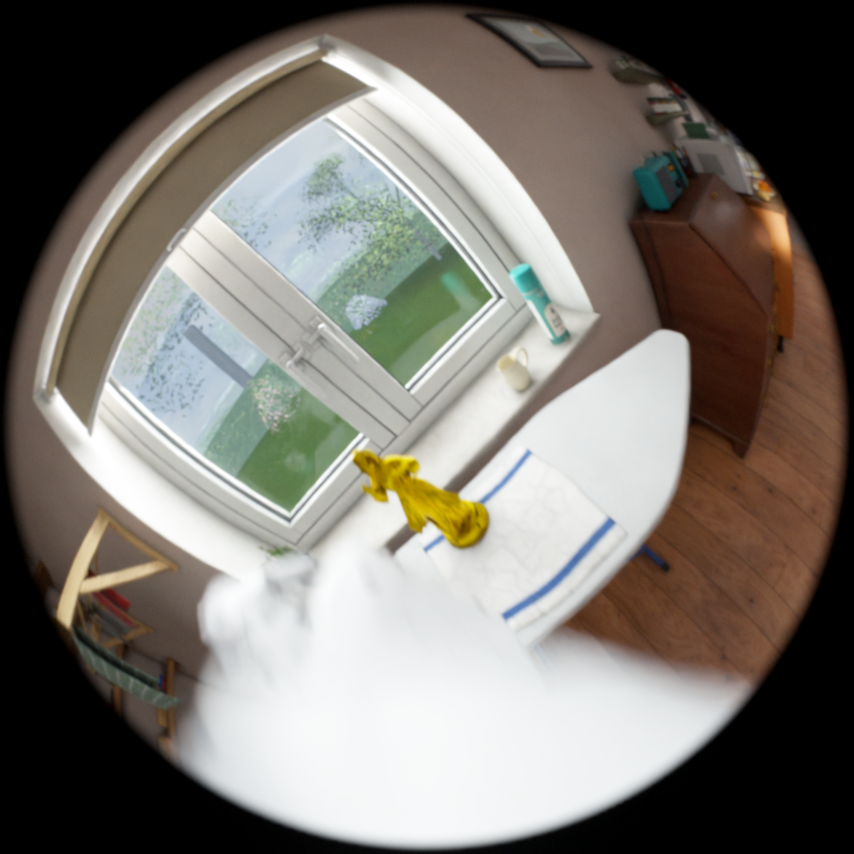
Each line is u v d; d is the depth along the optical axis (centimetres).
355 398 77.0
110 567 43.9
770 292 30.5
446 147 49.1
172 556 52.9
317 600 6.1
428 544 63.8
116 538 43.5
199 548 58.6
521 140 42.2
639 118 40.2
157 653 63.0
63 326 22.9
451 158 52.4
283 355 65.3
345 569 7.6
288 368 63.5
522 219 56.8
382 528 74.2
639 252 65.9
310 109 31.7
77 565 21.2
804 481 36.3
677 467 35.9
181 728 37.4
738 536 60.2
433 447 80.9
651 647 63.6
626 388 51.7
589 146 45.7
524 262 75.1
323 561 82.3
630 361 54.1
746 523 59.4
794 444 47.3
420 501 50.5
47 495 25.6
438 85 30.5
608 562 36.3
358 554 9.1
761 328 36.6
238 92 18.5
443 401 86.4
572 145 44.9
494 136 40.6
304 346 66.9
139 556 48.4
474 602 10.6
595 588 35.4
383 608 5.9
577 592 36.8
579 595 36.2
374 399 78.9
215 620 5.0
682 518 86.9
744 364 51.6
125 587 48.2
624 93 32.5
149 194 25.6
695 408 92.6
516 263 76.2
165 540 50.8
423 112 39.3
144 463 58.4
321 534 90.4
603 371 58.4
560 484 51.2
